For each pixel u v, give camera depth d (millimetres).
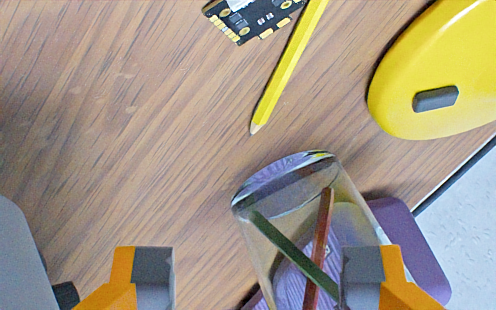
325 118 540
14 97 402
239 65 455
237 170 549
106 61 408
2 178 452
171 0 391
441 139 638
